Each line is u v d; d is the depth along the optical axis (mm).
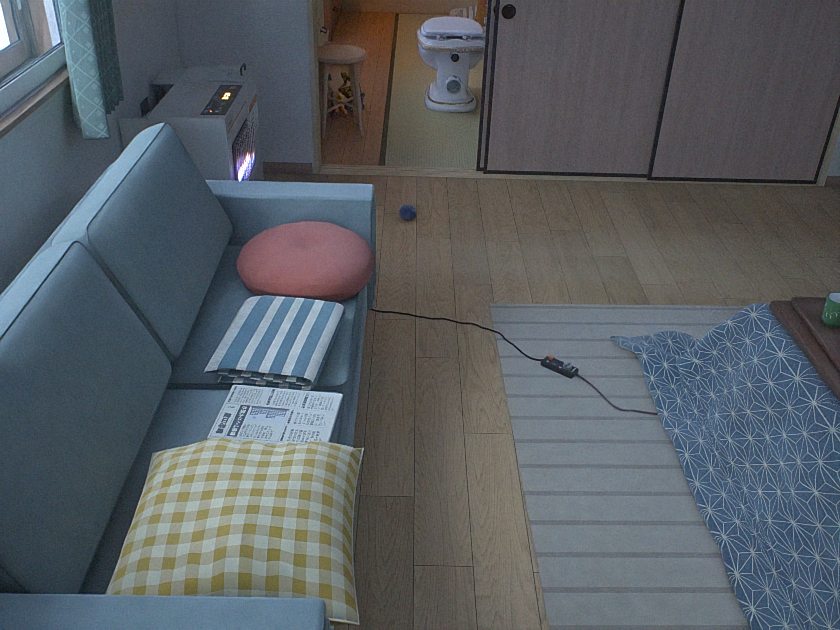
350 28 6783
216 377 2111
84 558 1499
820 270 3477
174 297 2118
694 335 3024
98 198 2036
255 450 1672
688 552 2152
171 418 1948
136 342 1883
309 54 3891
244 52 3891
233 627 1291
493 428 2555
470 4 7259
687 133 4114
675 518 2252
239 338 2151
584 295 3252
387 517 2231
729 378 2499
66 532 1464
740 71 3952
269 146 4135
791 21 3831
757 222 3858
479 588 2040
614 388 2739
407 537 2173
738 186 4212
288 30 3838
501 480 2363
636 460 2444
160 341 2035
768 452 2223
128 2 3178
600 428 2564
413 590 2030
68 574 1437
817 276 3432
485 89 4065
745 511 2214
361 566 2088
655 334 2881
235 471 1596
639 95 4046
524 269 3418
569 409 2639
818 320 2353
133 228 2047
